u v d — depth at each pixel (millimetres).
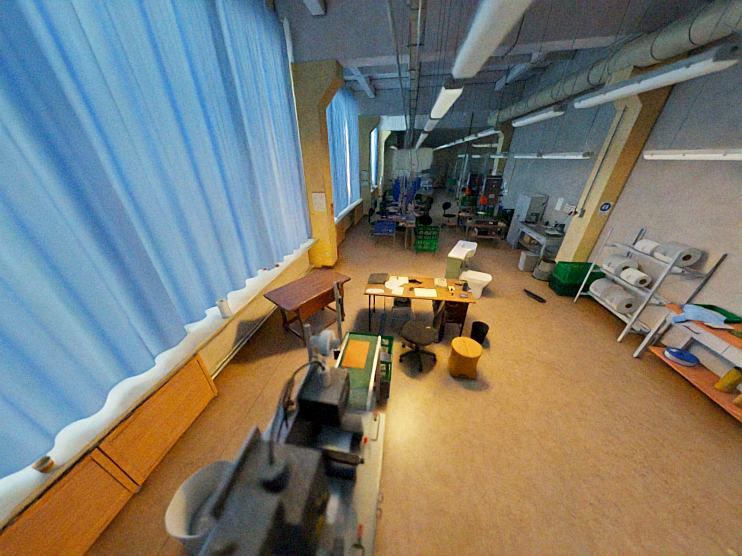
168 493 1960
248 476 768
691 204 3091
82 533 1611
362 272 5650
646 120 3629
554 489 1951
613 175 4016
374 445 1478
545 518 1798
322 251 5666
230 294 3304
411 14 2011
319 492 833
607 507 1852
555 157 4281
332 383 1308
